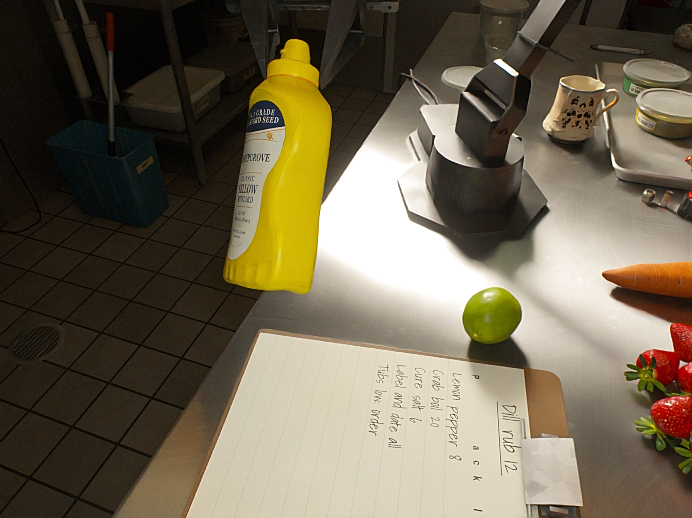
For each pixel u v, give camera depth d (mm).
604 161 828
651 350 501
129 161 1899
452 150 688
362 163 819
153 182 2064
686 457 450
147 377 1554
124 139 2070
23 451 1374
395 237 678
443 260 645
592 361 528
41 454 1368
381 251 657
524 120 935
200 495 418
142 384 1535
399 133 895
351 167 810
